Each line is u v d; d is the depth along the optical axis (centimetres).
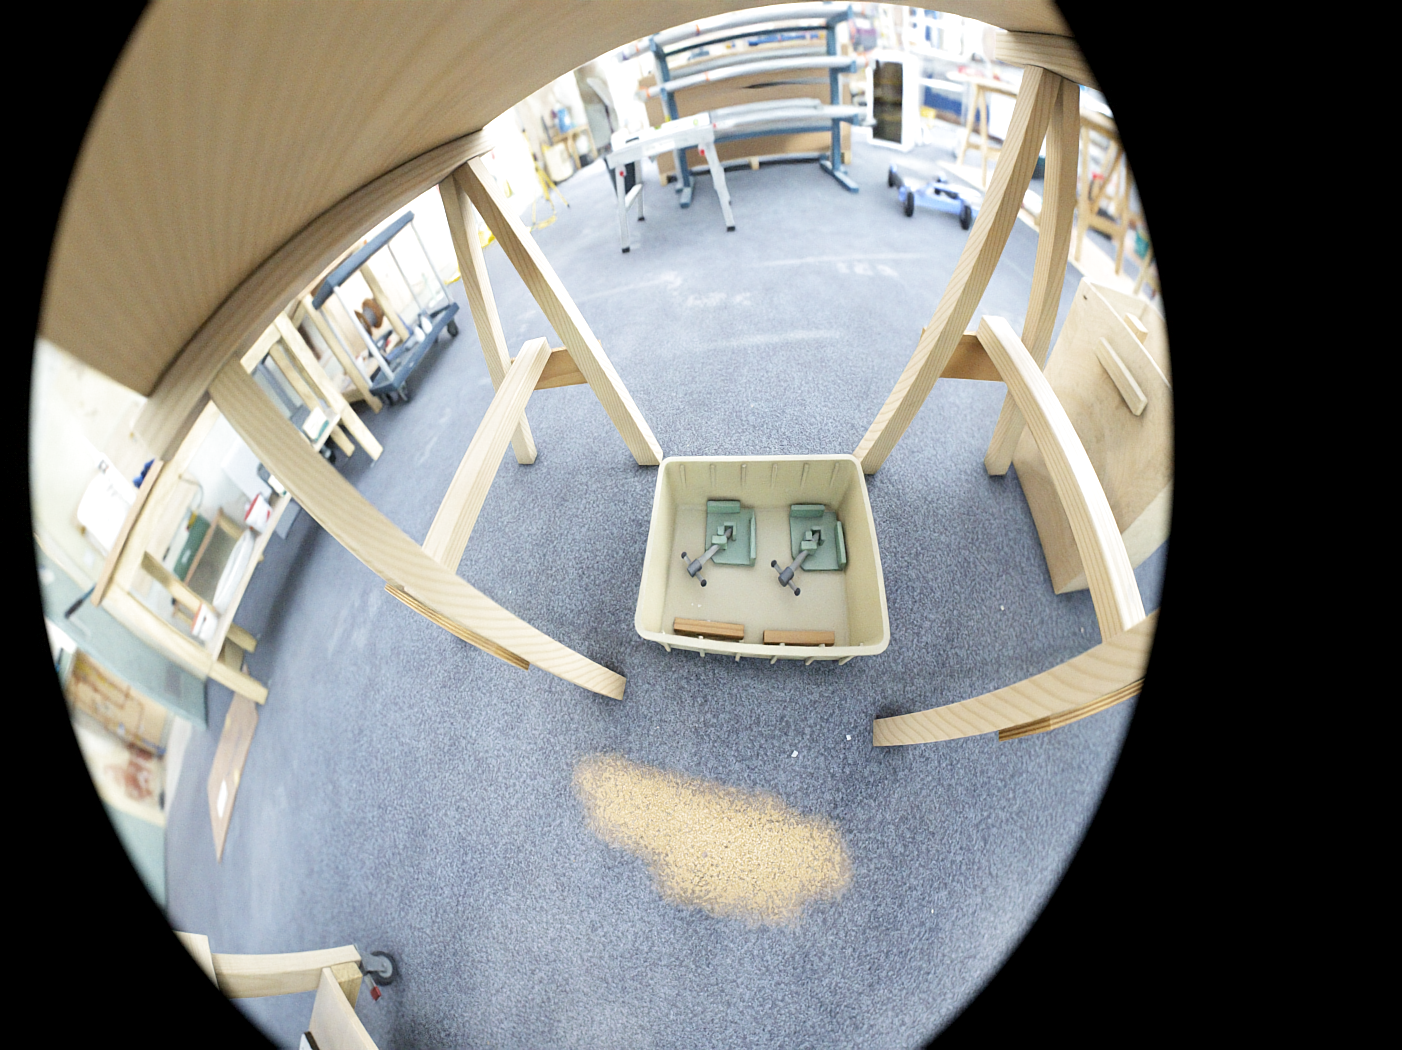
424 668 69.2
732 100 191.0
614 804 41.8
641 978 22.0
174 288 6.7
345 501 24.3
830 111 123.6
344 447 169.0
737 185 203.2
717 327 106.2
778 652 37.7
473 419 129.7
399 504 116.1
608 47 30.3
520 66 24.0
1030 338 21.9
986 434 44.3
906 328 73.1
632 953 25.1
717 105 198.3
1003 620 26.1
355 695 69.2
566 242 242.5
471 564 84.6
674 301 126.2
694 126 126.4
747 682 46.7
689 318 115.2
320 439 120.1
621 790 43.1
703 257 142.5
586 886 33.9
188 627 98.7
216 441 137.2
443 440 130.1
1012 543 30.6
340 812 47.0
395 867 38.4
